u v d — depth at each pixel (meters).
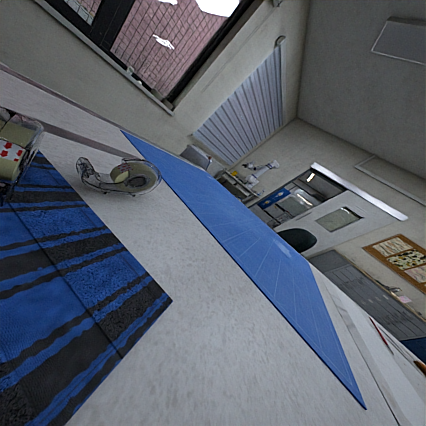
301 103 2.883
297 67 2.164
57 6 0.938
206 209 0.384
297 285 0.358
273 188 3.575
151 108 1.675
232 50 1.558
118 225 0.164
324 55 1.856
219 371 0.112
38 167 0.154
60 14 0.906
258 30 1.513
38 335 0.073
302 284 0.387
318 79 2.196
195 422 0.085
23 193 0.123
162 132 2.020
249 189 3.263
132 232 0.168
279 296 0.258
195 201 0.379
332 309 0.386
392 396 0.233
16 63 0.996
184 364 0.103
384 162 2.687
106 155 0.279
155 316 0.112
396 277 2.577
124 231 0.162
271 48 1.738
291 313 0.239
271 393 0.123
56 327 0.078
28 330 0.072
